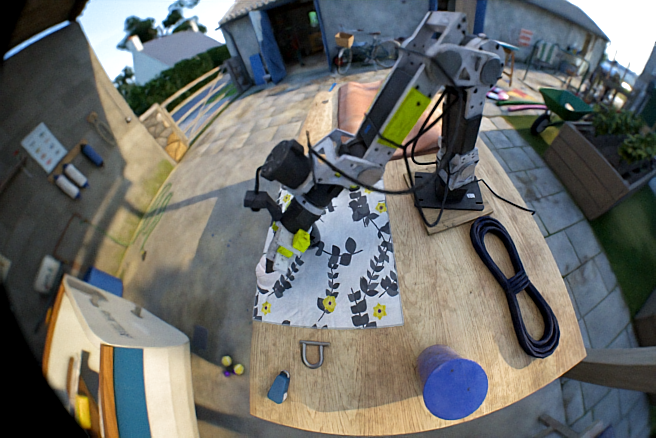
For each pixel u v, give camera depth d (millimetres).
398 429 138
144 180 1522
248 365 596
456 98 203
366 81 1223
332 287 364
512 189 490
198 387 384
